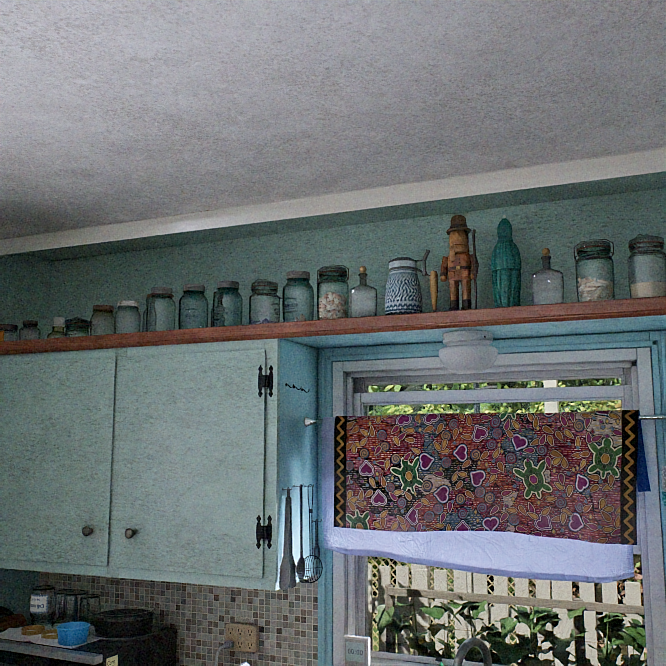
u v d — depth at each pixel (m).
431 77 1.572
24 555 2.600
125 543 2.449
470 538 2.231
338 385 2.563
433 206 2.431
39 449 2.635
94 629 2.621
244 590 2.610
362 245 2.614
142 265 2.964
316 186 2.240
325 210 2.327
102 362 2.578
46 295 3.108
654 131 1.847
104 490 2.507
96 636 2.527
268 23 1.369
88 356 2.618
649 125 1.812
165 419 2.451
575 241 2.339
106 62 1.508
